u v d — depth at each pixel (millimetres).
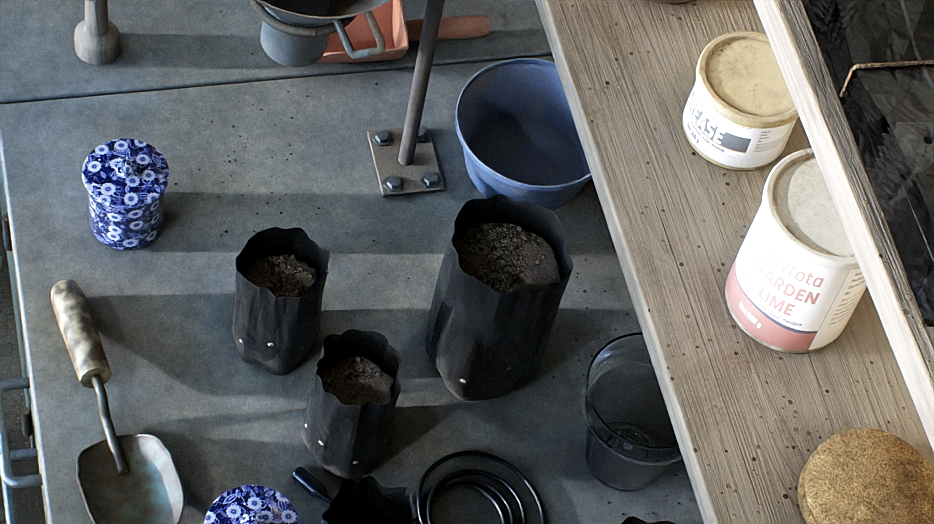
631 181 1574
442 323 1953
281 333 1936
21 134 2126
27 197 2081
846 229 1143
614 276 2136
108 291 2031
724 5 1696
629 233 1544
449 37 2255
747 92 1554
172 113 2171
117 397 1964
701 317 1510
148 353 1997
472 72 2268
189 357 2002
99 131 2143
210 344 2014
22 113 2142
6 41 2194
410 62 2262
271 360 1977
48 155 2116
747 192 1585
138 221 2020
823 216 1418
